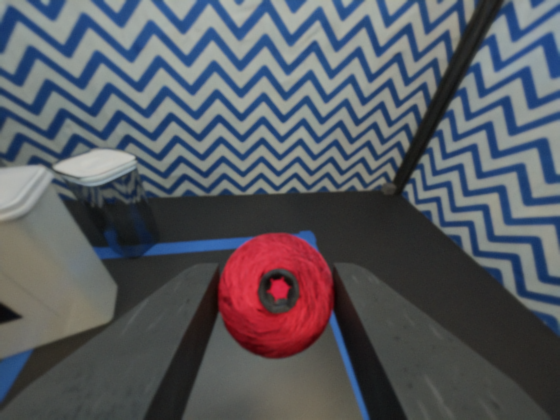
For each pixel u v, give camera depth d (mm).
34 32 402
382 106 636
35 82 448
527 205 469
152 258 491
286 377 334
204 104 541
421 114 678
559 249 422
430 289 492
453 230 641
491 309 464
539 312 455
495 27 510
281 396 315
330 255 550
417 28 524
